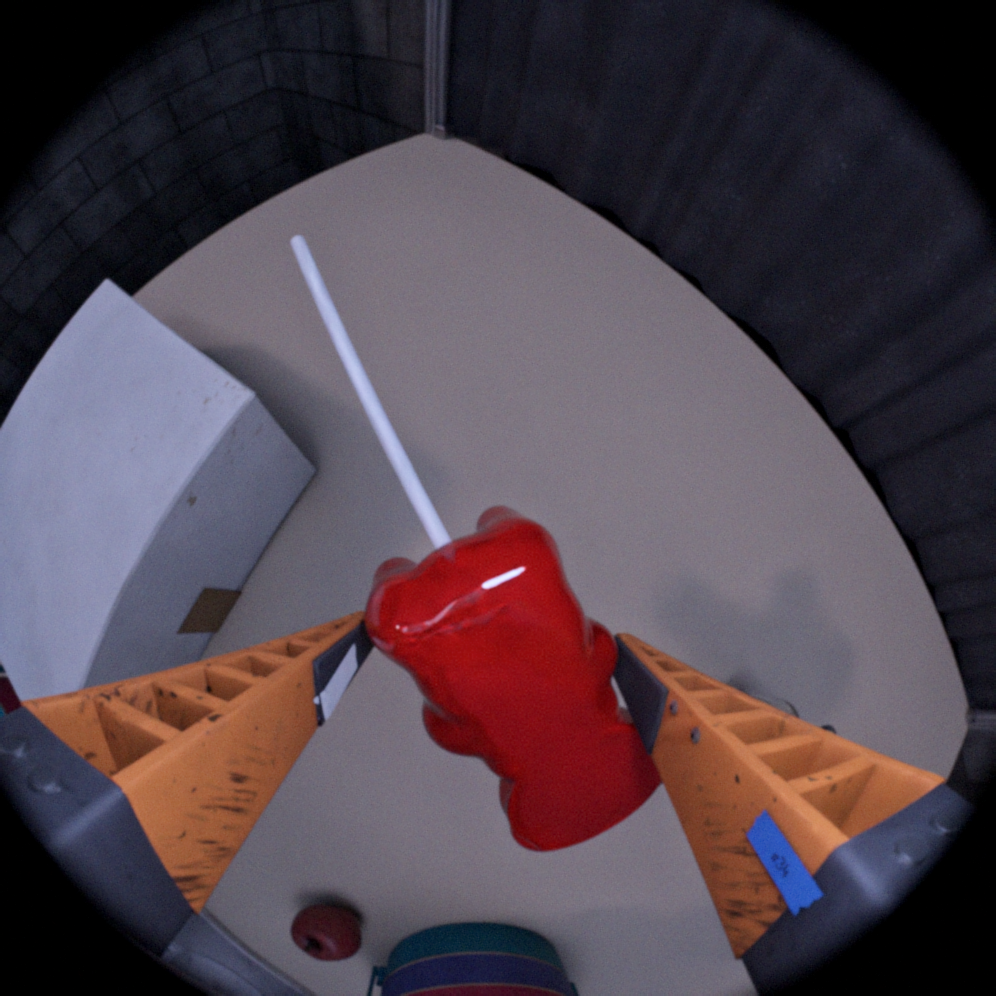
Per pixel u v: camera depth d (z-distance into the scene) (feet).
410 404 1.255
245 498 0.853
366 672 1.017
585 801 0.254
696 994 0.613
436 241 1.489
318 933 0.584
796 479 1.328
